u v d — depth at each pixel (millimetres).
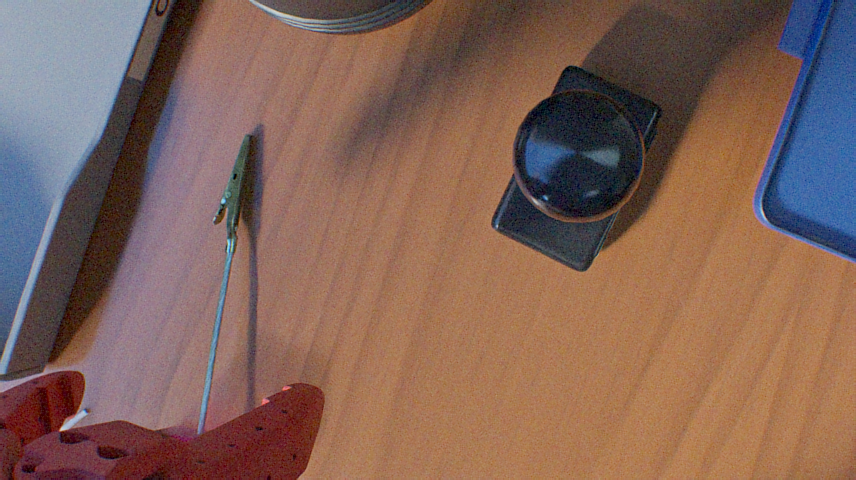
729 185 288
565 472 294
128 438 180
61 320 314
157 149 310
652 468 290
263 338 305
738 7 287
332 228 303
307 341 304
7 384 317
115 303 312
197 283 308
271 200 305
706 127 289
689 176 289
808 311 285
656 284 290
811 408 284
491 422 296
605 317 292
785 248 286
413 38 300
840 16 257
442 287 298
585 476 293
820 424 284
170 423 309
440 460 298
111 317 312
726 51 288
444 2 299
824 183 260
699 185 289
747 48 287
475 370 297
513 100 296
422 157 299
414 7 287
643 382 291
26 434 226
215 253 307
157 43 306
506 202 279
